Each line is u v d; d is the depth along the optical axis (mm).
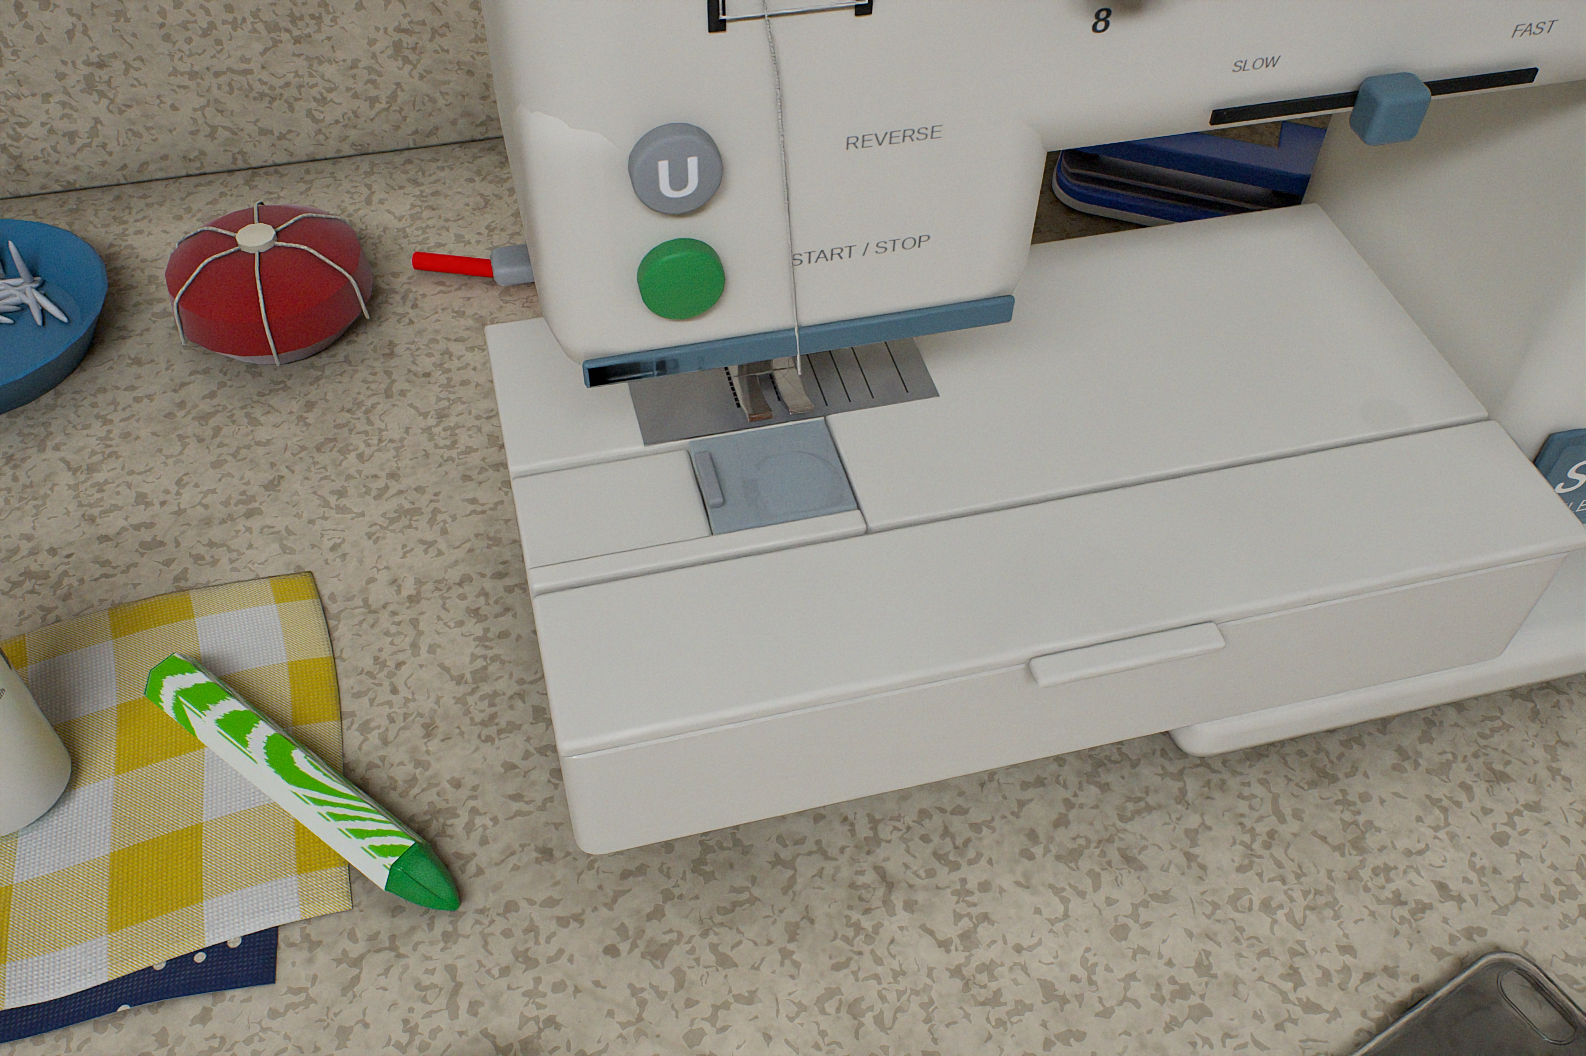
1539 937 395
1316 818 418
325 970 380
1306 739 436
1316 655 387
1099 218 607
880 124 266
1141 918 396
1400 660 402
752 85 253
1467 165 396
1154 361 417
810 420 398
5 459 499
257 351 512
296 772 399
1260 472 388
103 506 486
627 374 294
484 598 464
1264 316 431
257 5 561
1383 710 423
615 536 371
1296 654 384
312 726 428
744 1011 376
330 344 537
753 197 271
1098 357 417
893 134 268
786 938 390
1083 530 373
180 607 456
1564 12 288
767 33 246
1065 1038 373
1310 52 279
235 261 512
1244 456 392
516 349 413
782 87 254
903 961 386
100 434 508
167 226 587
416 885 383
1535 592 392
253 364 534
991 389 407
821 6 243
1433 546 372
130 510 485
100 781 415
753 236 278
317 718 430
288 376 530
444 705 436
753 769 356
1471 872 408
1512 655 424
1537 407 391
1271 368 416
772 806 372
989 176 282
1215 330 427
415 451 506
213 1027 369
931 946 389
